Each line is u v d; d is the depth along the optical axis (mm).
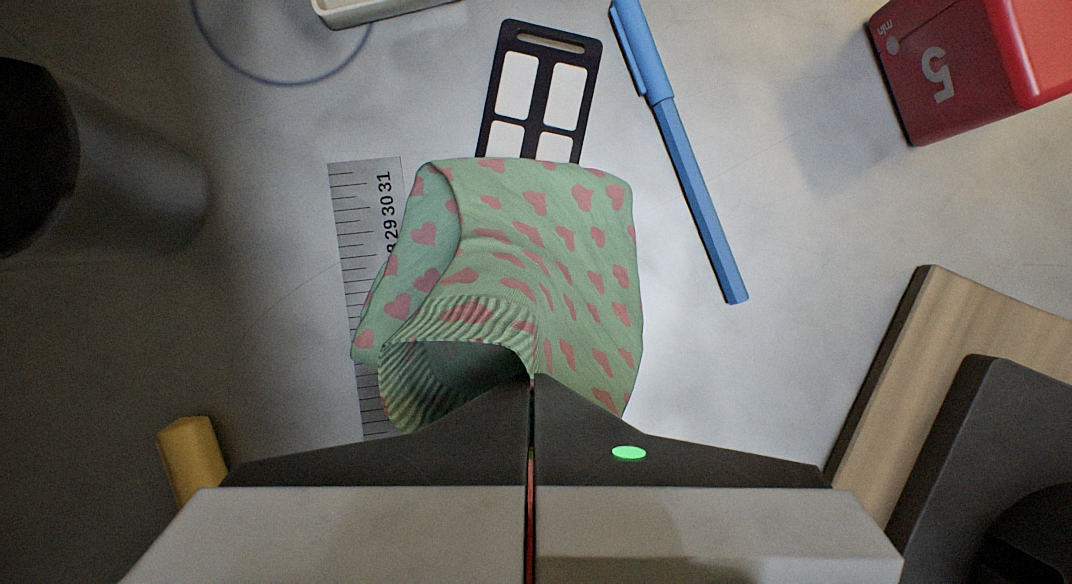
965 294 258
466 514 68
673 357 265
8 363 255
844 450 260
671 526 67
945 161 268
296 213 257
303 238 258
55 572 258
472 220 199
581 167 241
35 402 255
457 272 165
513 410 105
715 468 81
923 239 268
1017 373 244
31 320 254
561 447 87
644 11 261
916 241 268
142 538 258
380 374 140
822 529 67
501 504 69
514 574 60
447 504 69
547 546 64
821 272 267
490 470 79
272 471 78
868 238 267
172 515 259
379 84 257
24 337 255
